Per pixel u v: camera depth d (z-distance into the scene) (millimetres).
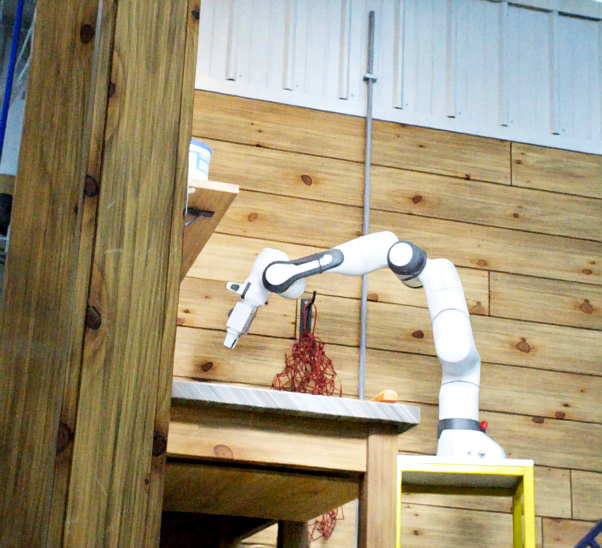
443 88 5249
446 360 3648
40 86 2891
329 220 4930
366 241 3911
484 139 5232
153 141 2487
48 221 2800
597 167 5338
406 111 5162
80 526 2231
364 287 4851
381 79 5179
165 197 2459
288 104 5032
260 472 2862
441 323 3731
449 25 5337
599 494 4890
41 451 2647
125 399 2319
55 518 2229
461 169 5159
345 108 5090
